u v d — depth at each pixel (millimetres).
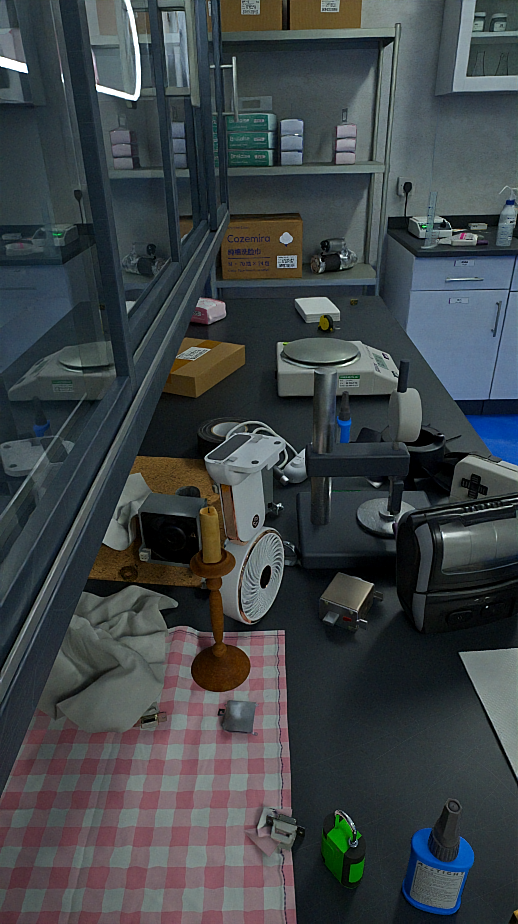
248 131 2682
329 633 617
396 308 2978
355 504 772
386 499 770
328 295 3360
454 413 1088
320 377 635
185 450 982
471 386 2913
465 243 2633
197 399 1171
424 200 3104
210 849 432
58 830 446
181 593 675
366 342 1465
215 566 497
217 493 826
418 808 456
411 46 2769
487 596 594
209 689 554
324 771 484
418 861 373
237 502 556
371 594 636
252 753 498
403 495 788
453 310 2723
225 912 397
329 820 410
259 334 1542
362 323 1610
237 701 537
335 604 614
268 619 636
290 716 530
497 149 2982
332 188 3079
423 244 2702
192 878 415
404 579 592
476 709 532
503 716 522
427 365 1312
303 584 684
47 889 411
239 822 448
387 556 684
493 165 3018
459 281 2656
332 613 619
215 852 430
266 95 2873
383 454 678
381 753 496
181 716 528
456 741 505
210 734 515
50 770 489
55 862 426
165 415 1107
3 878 418
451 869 363
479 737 508
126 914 397
